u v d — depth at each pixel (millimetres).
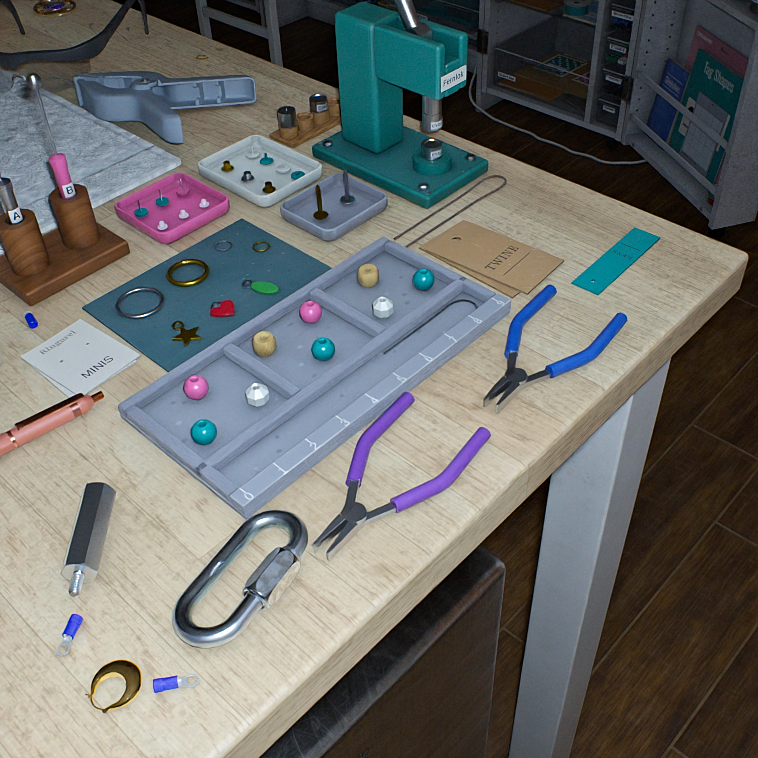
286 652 433
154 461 528
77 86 860
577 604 907
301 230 701
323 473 517
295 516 479
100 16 1052
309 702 441
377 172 739
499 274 646
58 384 579
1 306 643
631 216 701
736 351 1917
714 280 637
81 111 858
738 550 1541
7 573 472
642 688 1362
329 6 3248
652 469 1683
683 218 2297
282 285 646
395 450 528
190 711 412
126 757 397
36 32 1024
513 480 511
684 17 2231
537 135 2643
